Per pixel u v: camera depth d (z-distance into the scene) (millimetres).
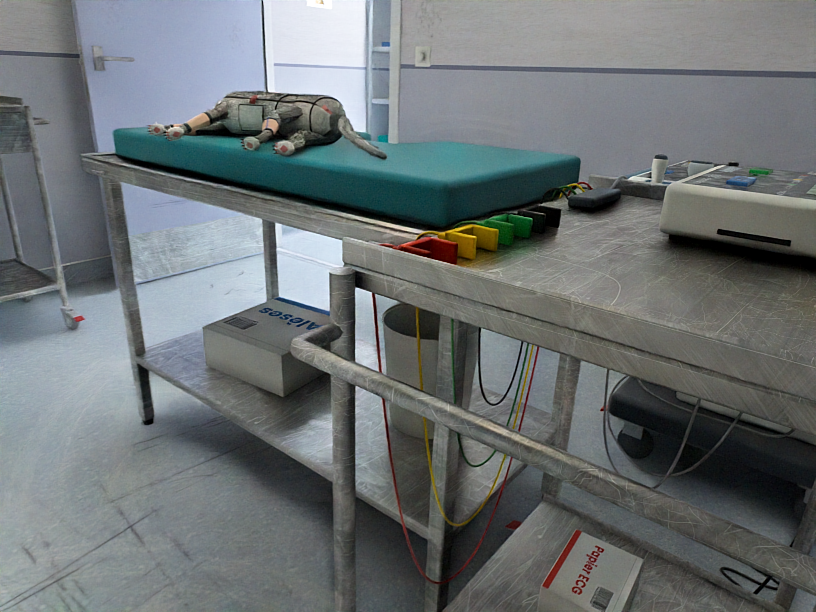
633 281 542
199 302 2754
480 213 971
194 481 1558
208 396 1503
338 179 1012
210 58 2938
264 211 1085
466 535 1405
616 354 413
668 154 2021
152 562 1299
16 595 1207
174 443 1713
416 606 1212
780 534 1440
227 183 1223
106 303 2707
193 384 1558
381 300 2851
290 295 2876
